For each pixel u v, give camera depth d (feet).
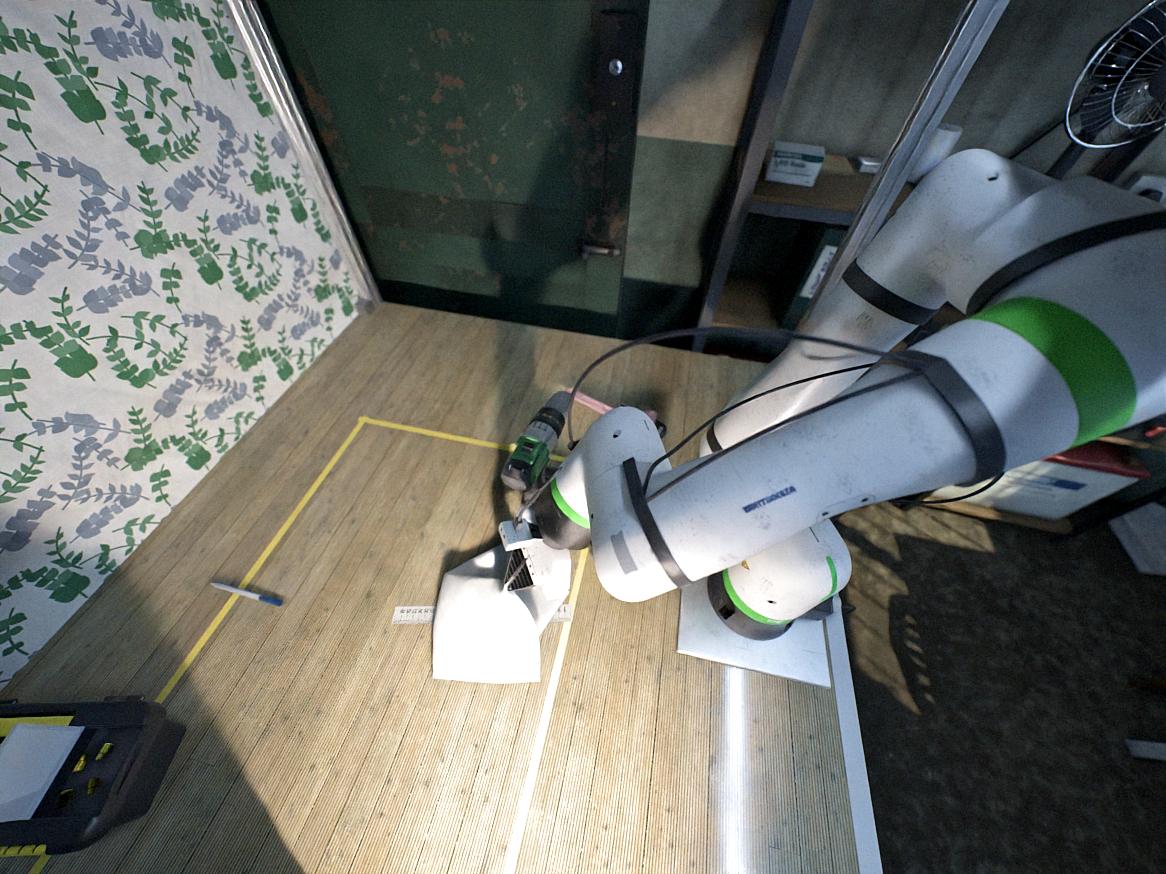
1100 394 0.906
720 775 1.944
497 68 2.973
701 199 4.381
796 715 2.099
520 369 3.632
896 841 3.798
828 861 1.775
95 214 2.093
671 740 2.022
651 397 3.463
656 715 2.083
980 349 0.994
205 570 2.472
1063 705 4.505
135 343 2.353
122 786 1.642
